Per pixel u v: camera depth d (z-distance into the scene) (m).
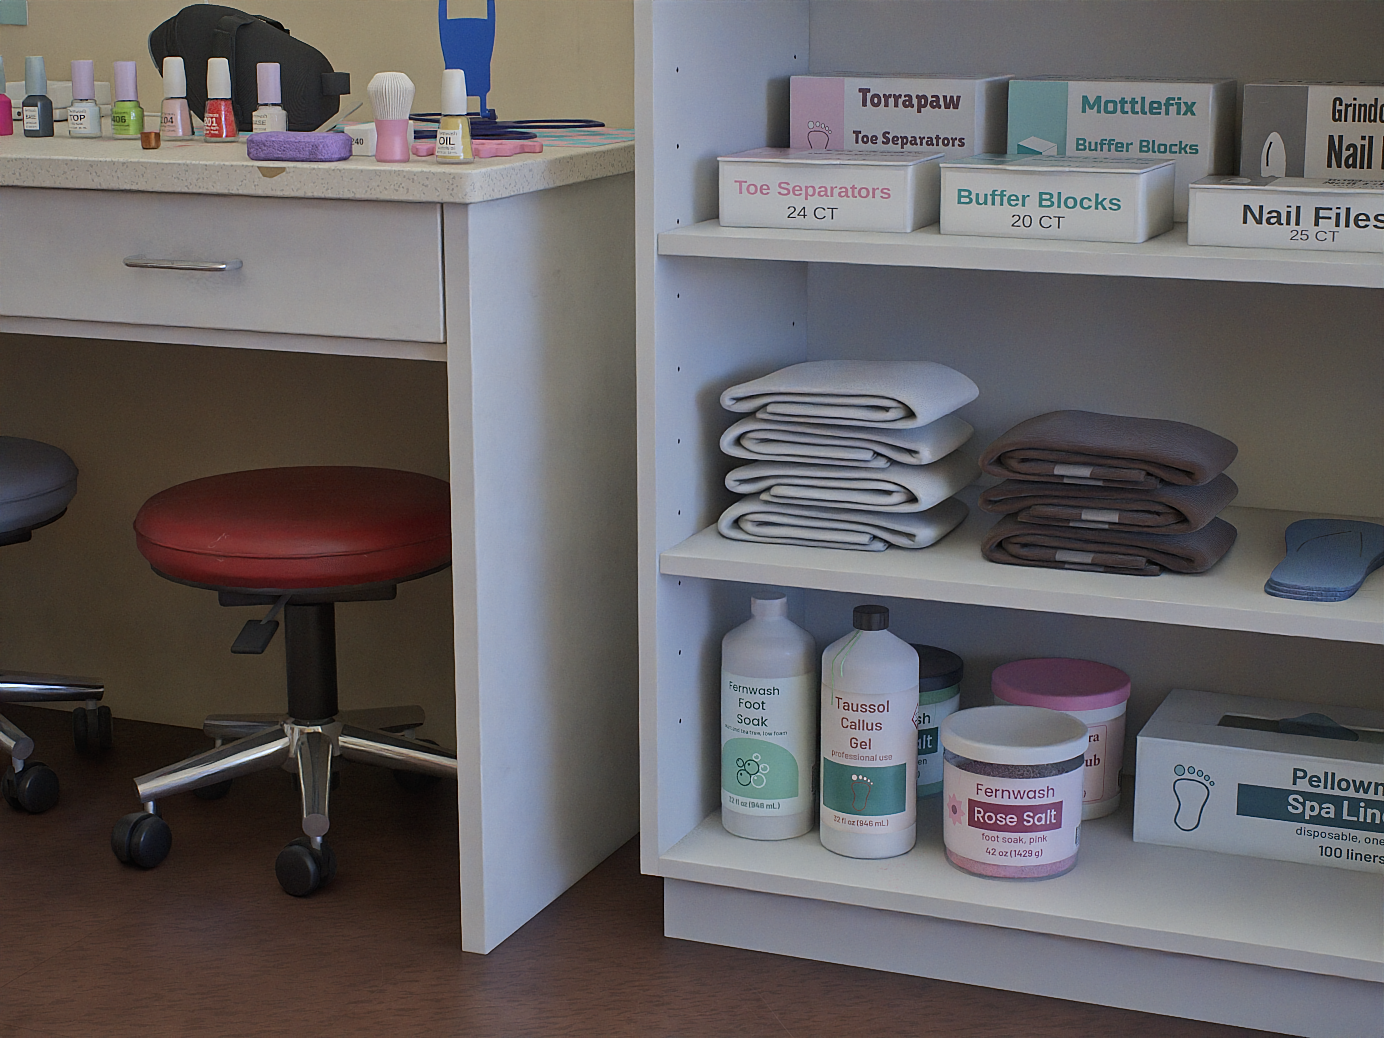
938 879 2.142
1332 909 2.073
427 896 2.342
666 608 2.166
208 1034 2.043
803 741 2.224
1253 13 2.220
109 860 2.437
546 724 2.282
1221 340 2.292
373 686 2.750
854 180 2.076
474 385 2.092
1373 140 2.071
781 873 2.157
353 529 2.303
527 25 2.514
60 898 2.339
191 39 2.428
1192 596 1.991
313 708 2.460
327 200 2.106
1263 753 2.169
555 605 2.279
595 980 2.149
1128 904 2.085
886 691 2.153
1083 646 2.405
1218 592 2.003
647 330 2.094
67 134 2.431
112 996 2.118
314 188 2.074
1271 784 2.172
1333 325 2.250
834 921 2.176
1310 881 2.135
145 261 2.150
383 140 2.087
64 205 2.209
